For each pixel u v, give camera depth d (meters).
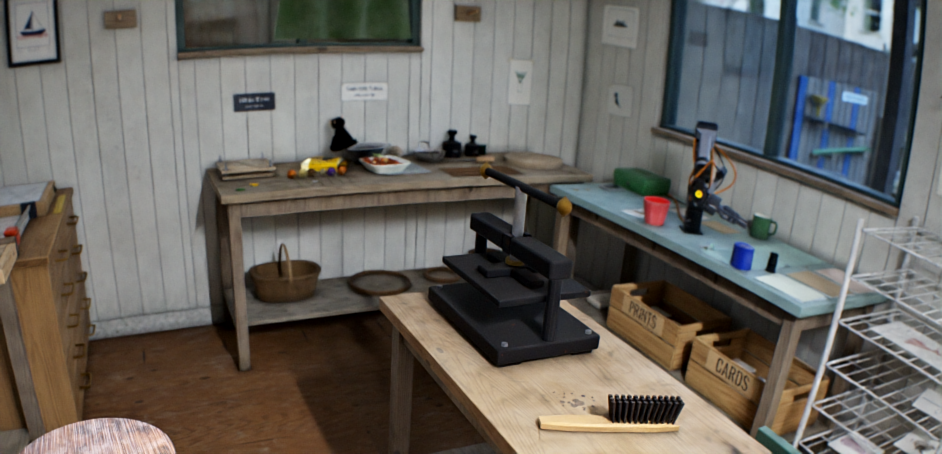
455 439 2.592
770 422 2.040
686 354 2.601
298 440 2.592
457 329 1.690
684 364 2.623
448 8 3.151
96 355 3.223
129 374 3.053
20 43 2.662
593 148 3.564
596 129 3.505
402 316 1.760
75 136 2.929
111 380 3.003
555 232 3.139
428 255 3.740
